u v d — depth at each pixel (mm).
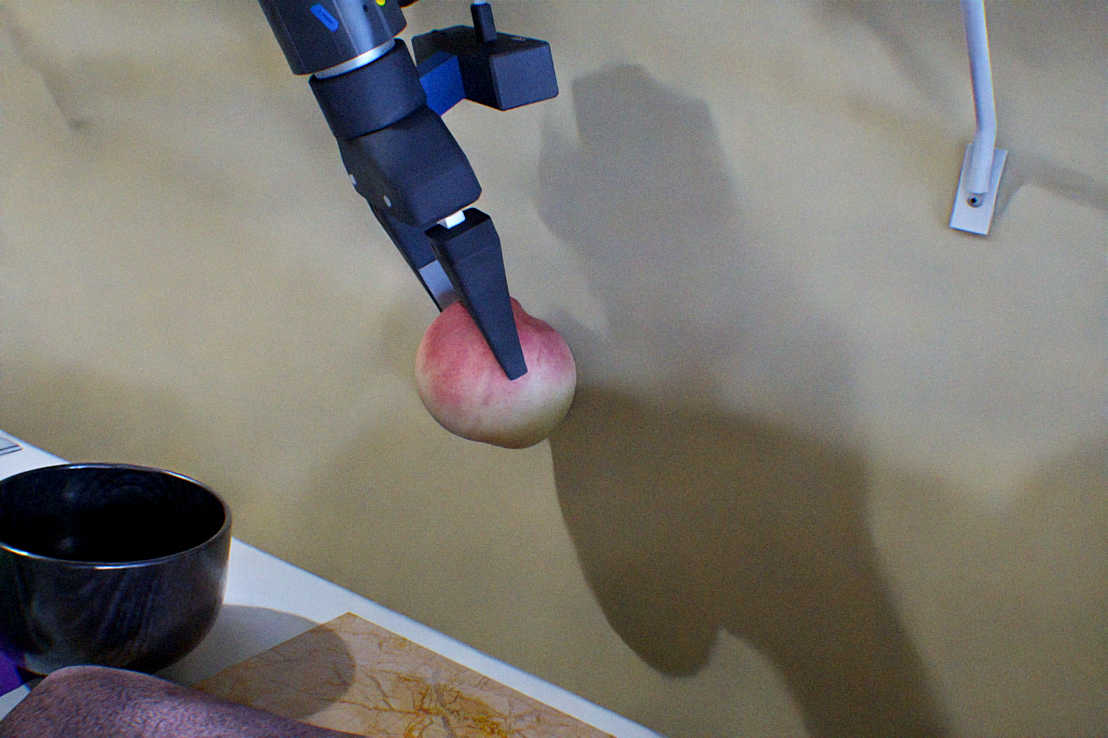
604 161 760
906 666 714
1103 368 634
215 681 692
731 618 766
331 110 665
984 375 665
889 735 726
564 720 700
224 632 741
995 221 649
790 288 712
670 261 748
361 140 661
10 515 701
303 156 880
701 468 760
